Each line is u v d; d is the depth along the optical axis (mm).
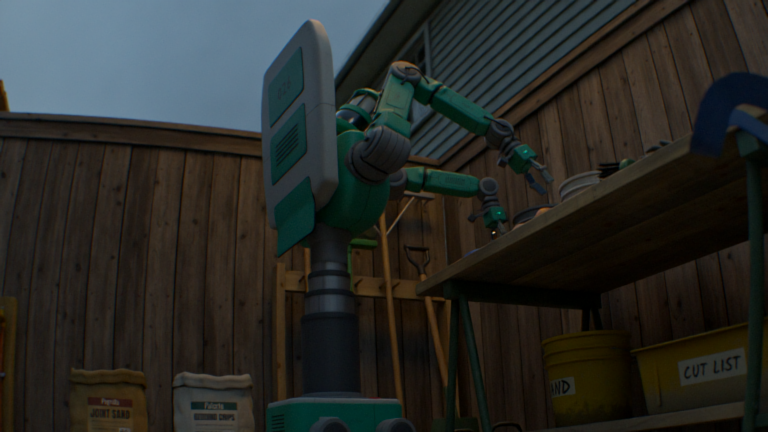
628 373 1651
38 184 2319
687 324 1917
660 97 2031
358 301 3013
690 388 1247
